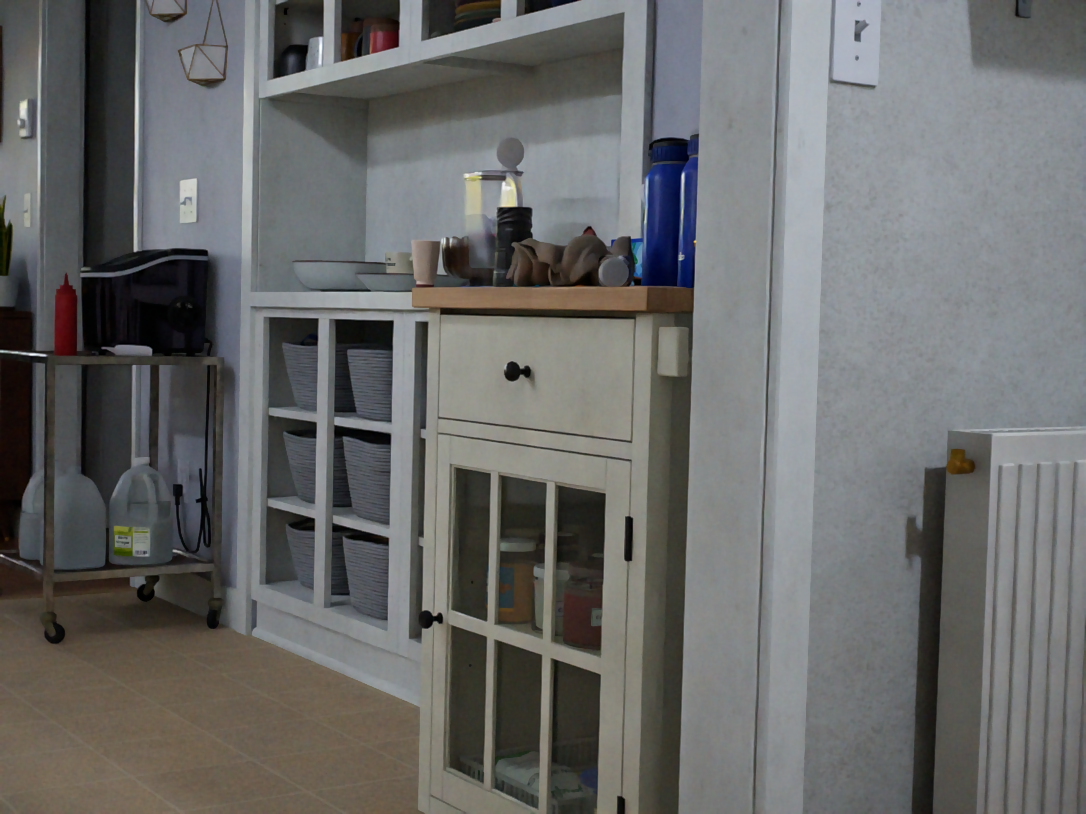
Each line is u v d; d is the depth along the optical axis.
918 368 1.924
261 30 4.021
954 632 1.901
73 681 3.559
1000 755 1.888
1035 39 2.003
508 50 3.356
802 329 1.793
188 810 2.662
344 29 4.141
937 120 1.916
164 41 4.572
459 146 3.827
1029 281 2.024
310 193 4.126
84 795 2.729
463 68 3.463
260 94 4.029
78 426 5.607
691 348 2.026
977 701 1.873
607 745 2.062
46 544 3.928
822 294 1.831
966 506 1.884
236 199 4.168
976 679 1.874
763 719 1.802
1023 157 2.004
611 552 2.051
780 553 1.794
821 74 1.785
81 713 3.280
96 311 4.131
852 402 1.867
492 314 2.466
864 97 1.848
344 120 4.167
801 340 1.793
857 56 1.830
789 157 1.767
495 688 2.294
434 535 2.419
